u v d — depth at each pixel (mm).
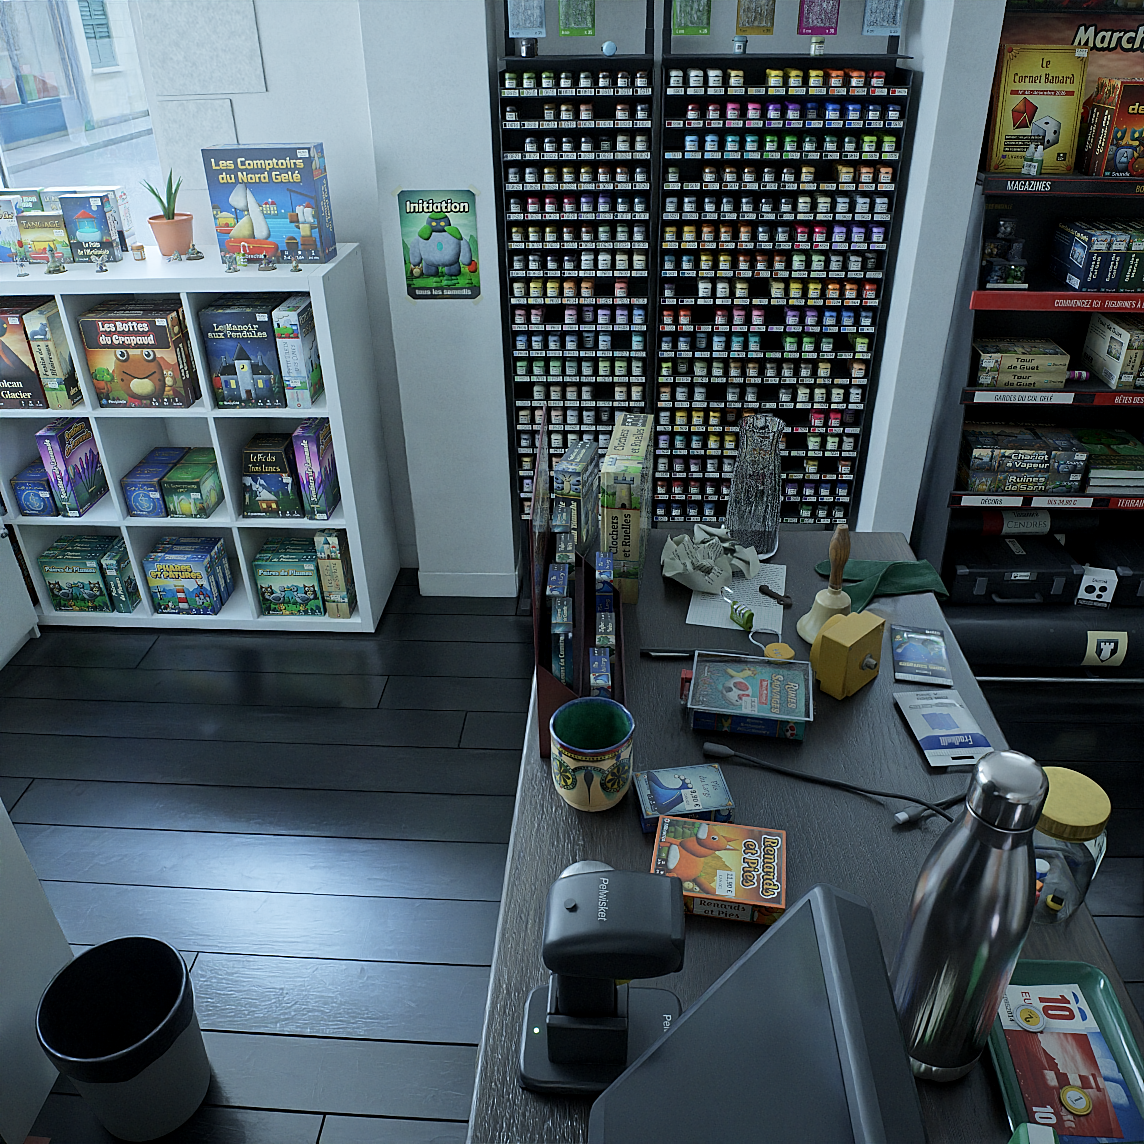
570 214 2464
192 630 3018
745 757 1028
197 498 2775
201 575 2914
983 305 2332
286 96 2571
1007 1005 767
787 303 2554
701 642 1225
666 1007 762
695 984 797
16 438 2824
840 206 2428
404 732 2585
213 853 2217
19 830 2280
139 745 2548
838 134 2418
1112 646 2559
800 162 2528
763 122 2324
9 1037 1596
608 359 2715
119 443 2775
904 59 2426
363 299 2779
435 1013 1856
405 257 2606
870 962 460
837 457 2847
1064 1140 671
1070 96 2282
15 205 2530
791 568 1381
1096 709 2619
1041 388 2388
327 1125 1664
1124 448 2571
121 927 2035
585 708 992
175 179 2693
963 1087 713
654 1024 749
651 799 956
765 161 2531
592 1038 702
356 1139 1642
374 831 2275
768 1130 440
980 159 2405
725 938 837
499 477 2943
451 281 2634
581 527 1358
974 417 2635
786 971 485
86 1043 1665
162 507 2799
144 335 2527
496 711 2656
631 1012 758
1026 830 591
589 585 1273
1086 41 2250
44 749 2536
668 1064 551
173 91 2571
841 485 2837
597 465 1410
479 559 3101
